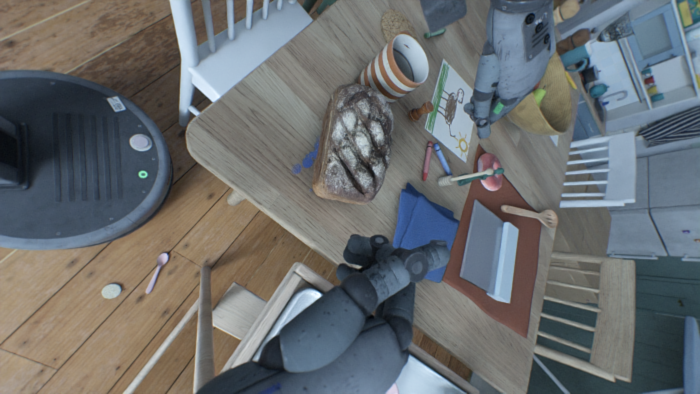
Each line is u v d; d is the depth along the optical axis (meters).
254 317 0.716
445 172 0.550
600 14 1.730
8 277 0.680
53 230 0.587
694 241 1.935
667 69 1.757
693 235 1.903
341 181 0.303
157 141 0.715
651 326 1.554
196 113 0.787
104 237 0.638
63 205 0.601
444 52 0.606
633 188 0.934
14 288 0.683
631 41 1.621
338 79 0.426
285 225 0.352
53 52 0.781
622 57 1.822
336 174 0.302
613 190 0.979
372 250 0.180
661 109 1.955
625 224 2.117
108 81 0.843
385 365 0.116
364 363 0.111
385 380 0.118
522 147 0.765
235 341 0.945
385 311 0.138
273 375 0.103
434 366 0.443
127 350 0.786
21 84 0.589
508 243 0.598
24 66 0.744
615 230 2.212
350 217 0.405
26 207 0.569
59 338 0.715
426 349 1.449
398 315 0.133
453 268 0.523
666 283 2.514
